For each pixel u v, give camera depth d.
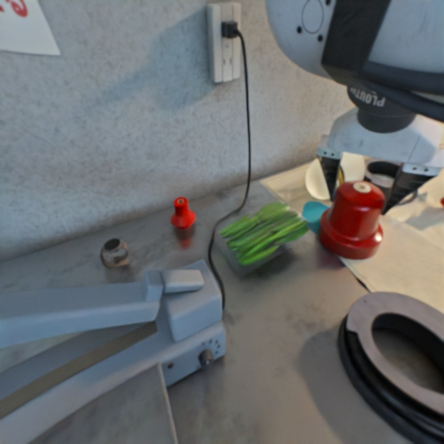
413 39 0.136
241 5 0.481
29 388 0.293
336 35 0.151
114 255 0.506
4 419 0.283
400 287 0.435
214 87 0.528
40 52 0.402
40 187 0.482
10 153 0.444
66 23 0.400
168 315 0.299
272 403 0.326
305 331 0.387
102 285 0.282
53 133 0.451
